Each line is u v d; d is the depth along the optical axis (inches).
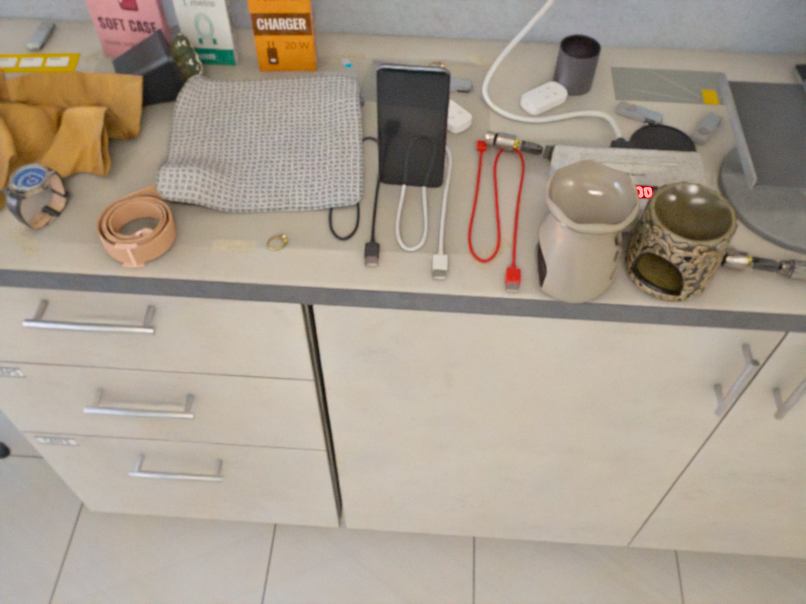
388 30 41.38
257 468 49.33
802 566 58.92
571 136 36.71
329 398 41.06
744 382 34.32
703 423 40.69
